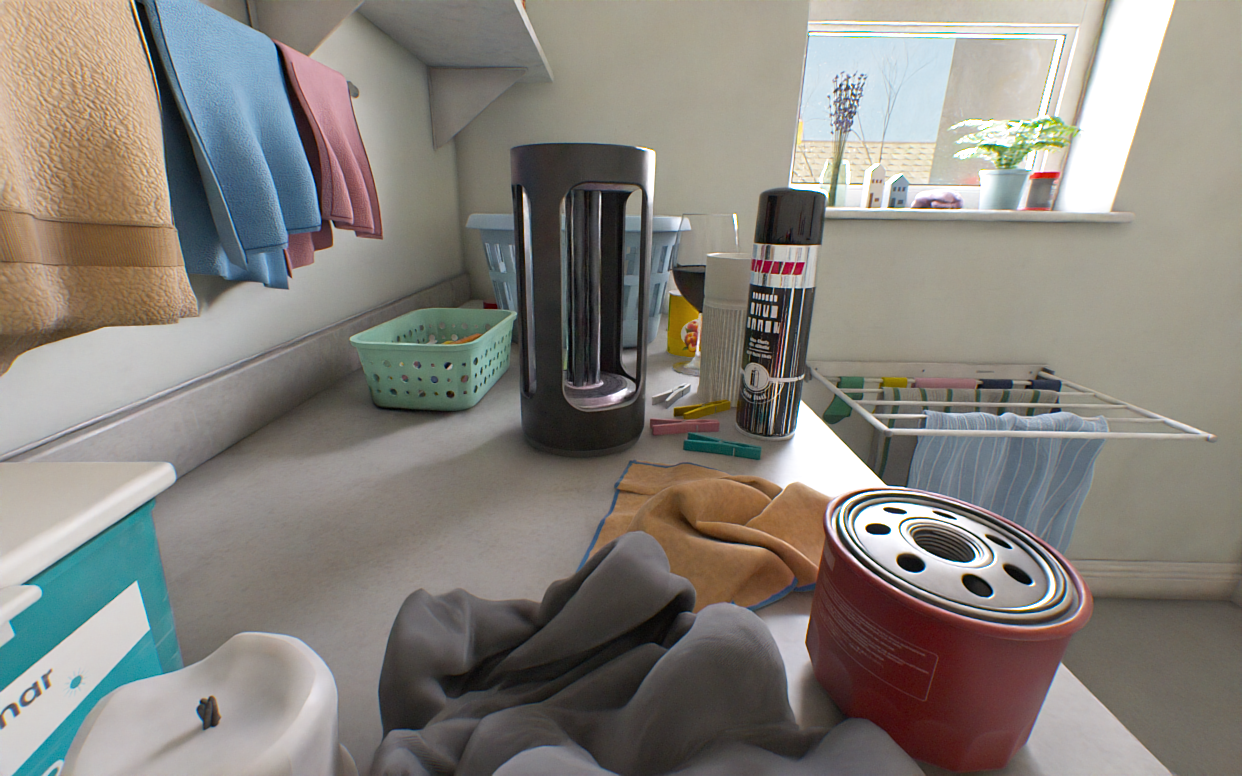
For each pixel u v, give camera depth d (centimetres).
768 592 31.6
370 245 81.2
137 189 29.7
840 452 50.8
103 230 28.9
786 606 30.8
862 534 23.7
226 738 15.8
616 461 48.3
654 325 88.7
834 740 17.8
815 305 134.0
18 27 25.7
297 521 38.4
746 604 30.7
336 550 35.2
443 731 18.9
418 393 58.5
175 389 44.9
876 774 15.6
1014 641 18.7
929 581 20.7
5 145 23.2
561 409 46.8
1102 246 128.5
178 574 32.7
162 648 21.7
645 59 116.9
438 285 109.2
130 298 30.0
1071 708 24.6
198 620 29.1
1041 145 126.1
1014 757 22.4
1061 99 134.4
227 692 17.6
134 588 20.0
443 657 20.9
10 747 15.7
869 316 134.7
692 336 81.9
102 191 28.7
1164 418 105.7
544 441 48.7
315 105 52.3
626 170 41.4
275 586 31.8
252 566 33.5
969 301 133.2
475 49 92.6
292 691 16.7
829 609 23.7
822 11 128.9
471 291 133.9
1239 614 153.8
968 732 20.2
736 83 118.2
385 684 19.6
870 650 21.5
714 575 30.7
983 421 104.8
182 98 35.4
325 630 28.5
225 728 16.3
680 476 43.4
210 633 28.2
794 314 49.0
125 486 19.4
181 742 15.9
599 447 48.1
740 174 124.3
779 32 114.9
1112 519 152.9
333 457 48.3
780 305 48.8
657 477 44.7
